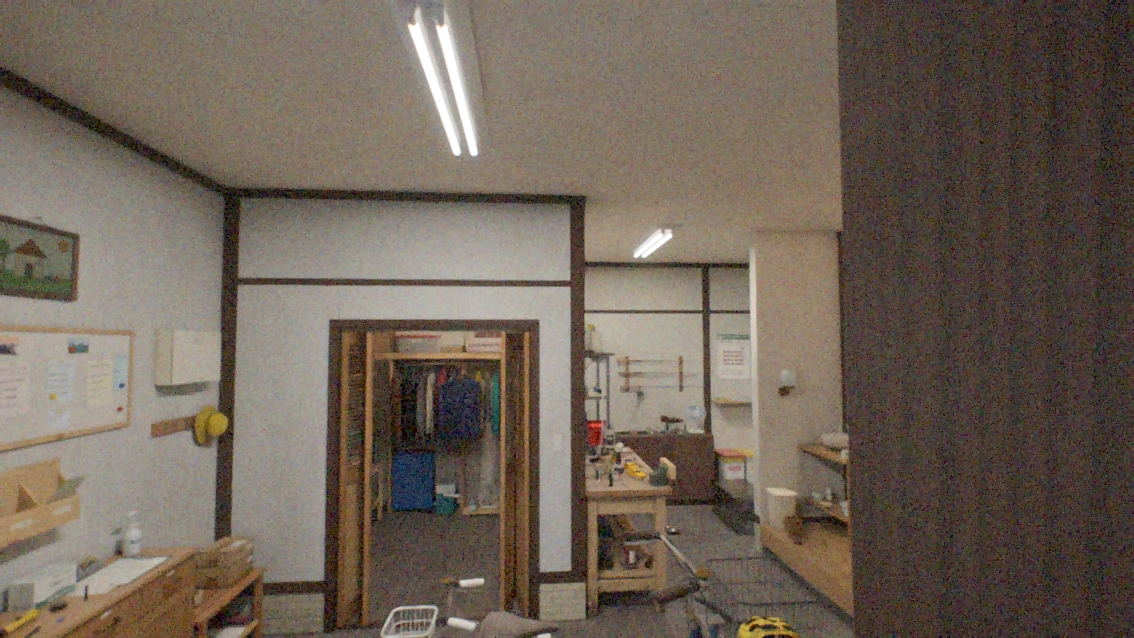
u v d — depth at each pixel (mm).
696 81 2196
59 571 2205
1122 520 74
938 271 107
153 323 2941
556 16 1762
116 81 2182
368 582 3882
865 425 130
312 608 3556
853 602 135
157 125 2613
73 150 2417
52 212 2310
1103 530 77
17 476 2141
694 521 5796
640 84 2219
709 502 6401
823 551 4218
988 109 96
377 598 4034
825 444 4668
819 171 3326
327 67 2078
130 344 2753
